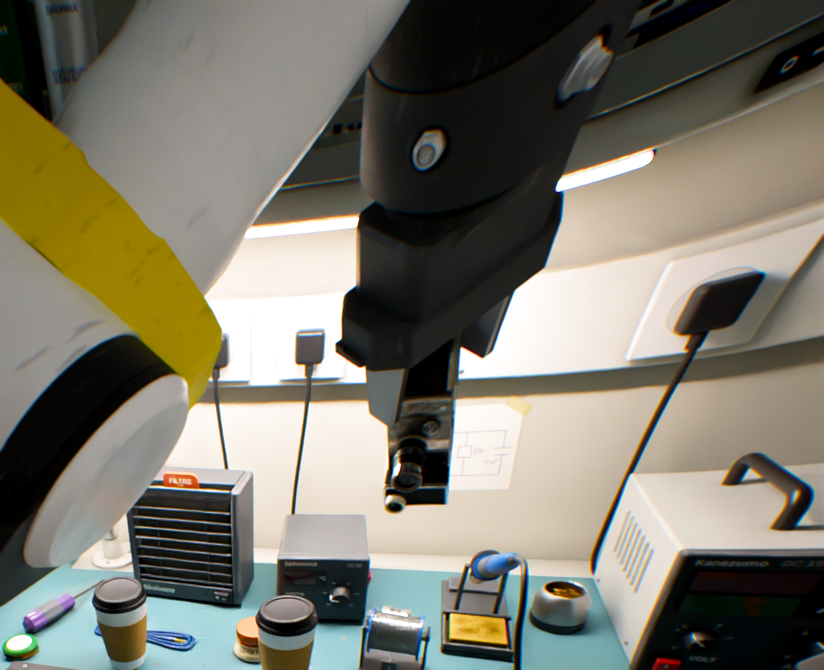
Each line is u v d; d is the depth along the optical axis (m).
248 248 0.847
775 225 0.727
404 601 0.904
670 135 0.565
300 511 1.020
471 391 0.871
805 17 0.527
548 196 0.354
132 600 0.767
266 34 0.214
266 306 0.848
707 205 0.749
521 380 0.851
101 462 0.186
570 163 0.577
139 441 0.199
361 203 0.615
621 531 0.811
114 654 0.811
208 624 0.899
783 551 0.644
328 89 0.231
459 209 0.329
